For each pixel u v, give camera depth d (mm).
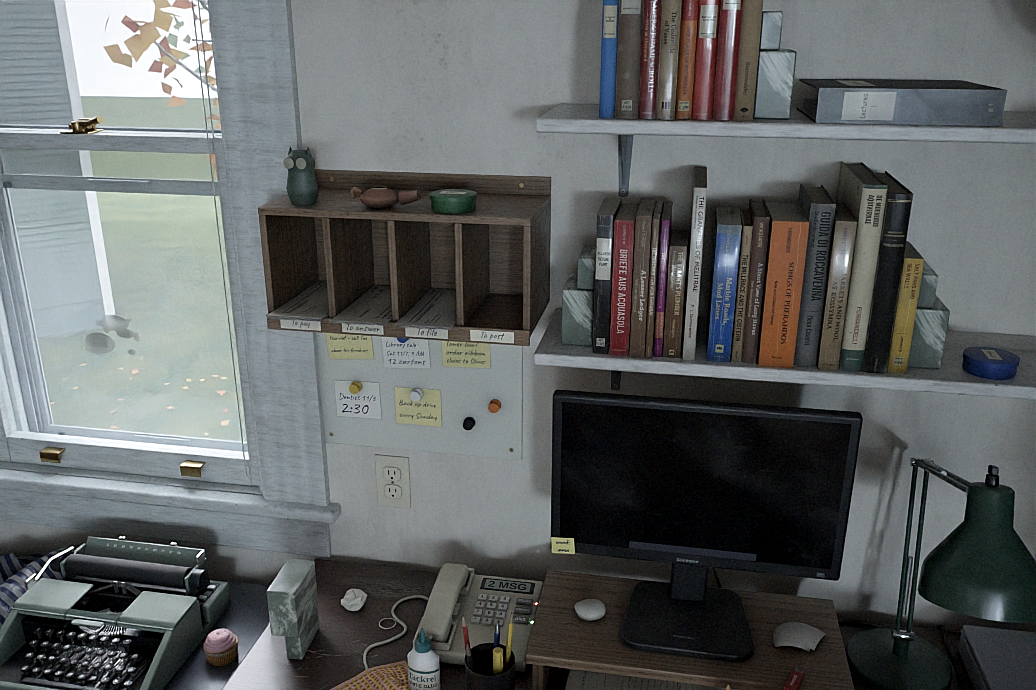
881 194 1226
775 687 1372
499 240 1578
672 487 1421
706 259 1527
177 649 1638
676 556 1463
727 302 1319
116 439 2107
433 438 1737
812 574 1427
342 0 1498
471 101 1513
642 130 1244
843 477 1360
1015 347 1411
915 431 1558
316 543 1862
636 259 1317
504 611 1630
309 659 1569
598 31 1437
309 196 1446
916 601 1666
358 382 1721
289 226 1530
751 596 1580
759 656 1432
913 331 1311
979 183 1405
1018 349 1403
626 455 1417
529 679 1521
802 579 1695
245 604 1847
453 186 1561
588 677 1510
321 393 1751
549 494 1738
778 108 1244
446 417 1716
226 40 1539
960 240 1439
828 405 1572
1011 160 1386
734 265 1299
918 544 1499
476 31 1473
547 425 1689
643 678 1507
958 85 1237
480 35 1474
